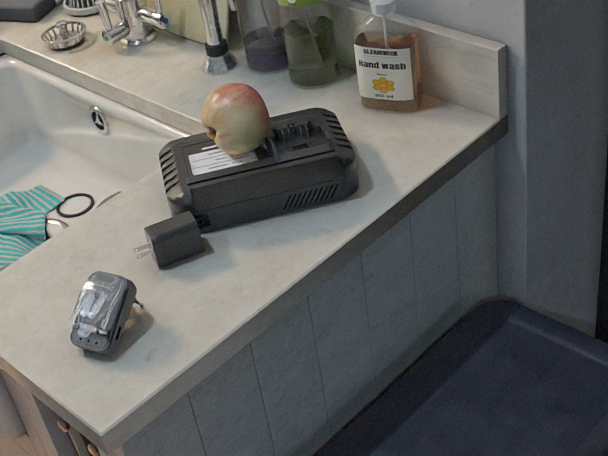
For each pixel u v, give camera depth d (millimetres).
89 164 1670
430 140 1272
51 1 1753
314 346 1197
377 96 1325
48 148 1748
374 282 1244
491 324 1346
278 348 1145
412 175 1217
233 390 1110
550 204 1422
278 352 1148
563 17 1267
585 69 1361
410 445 1200
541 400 1227
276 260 1122
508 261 1453
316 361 1211
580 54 1335
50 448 1222
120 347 1041
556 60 1291
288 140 1215
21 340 1069
